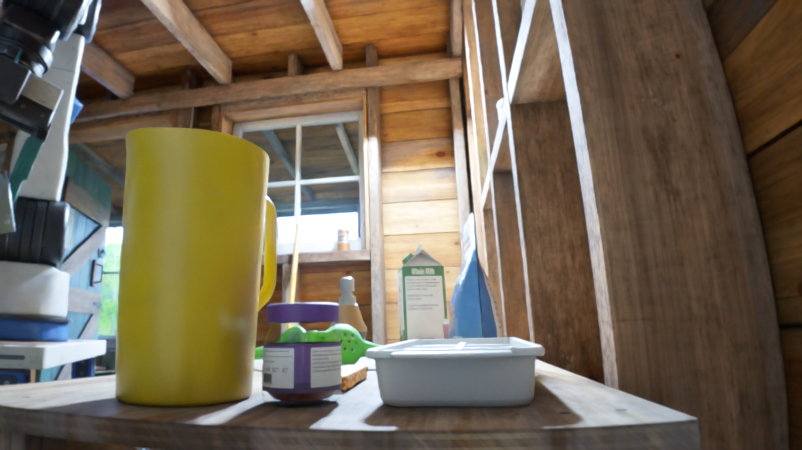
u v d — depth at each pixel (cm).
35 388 39.8
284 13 212.1
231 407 33.3
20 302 69.6
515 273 118.4
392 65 226.3
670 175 40.2
